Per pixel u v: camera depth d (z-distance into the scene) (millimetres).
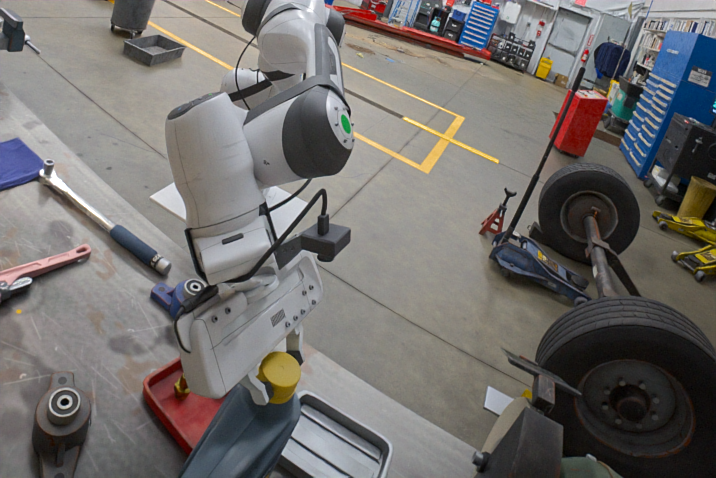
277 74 1021
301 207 1255
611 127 8317
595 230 2610
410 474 535
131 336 640
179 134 433
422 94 6329
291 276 467
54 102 2844
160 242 883
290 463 498
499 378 1715
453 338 1916
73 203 895
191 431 516
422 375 1653
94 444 456
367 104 5104
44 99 2830
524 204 2638
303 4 728
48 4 4720
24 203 832
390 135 4371
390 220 2841
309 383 660
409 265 2416
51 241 768
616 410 1320
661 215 4004
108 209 921
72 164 1022
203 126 434
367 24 10787
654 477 1212
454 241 2798
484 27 12293
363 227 2671
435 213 3103
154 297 732
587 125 5406
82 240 804
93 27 4539
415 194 3306
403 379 1611
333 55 609
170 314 713
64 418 430
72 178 973
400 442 586
